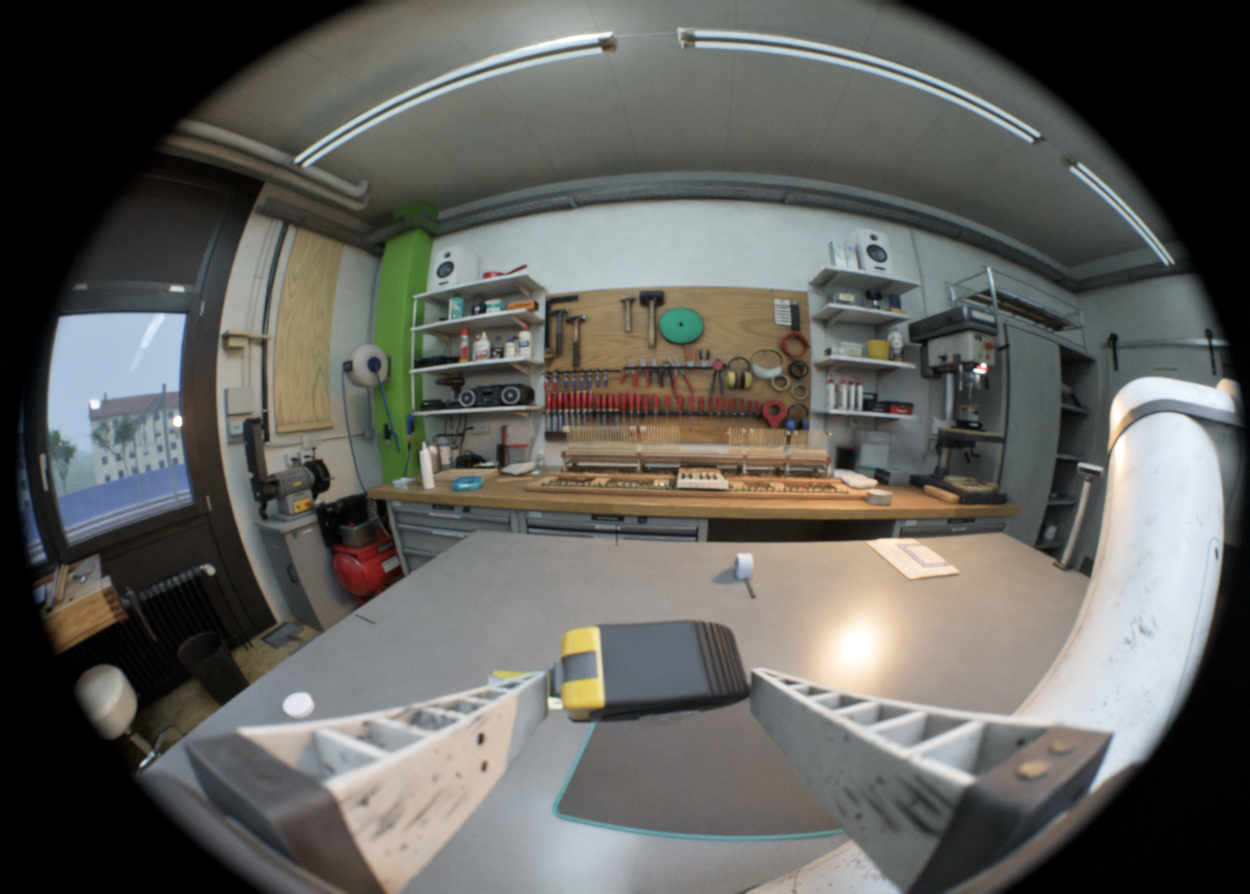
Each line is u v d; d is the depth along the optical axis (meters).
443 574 0.764
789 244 1.535
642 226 1.629
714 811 0.212
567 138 1.133
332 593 1.425
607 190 1.476
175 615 0.584
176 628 0.562
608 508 1.240
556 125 1.007
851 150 0.971
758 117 0.881
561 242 1.712
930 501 1.144
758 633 0.553
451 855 0.127
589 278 1.751
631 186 1.453
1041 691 0.056
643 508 1.221
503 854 0.144
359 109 0.483
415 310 1.677
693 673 0.094
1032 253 1.093
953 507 1.043
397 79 0.382
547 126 1.007
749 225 1.539
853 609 0.592
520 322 1.749
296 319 1.357
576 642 0.104
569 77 0.636
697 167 1.429
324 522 1.356
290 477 1.292
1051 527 1.307
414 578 0.728
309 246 1.228
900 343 1.407
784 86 0.601
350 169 0.933
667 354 1.784
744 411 1.797
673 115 0.944
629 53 0.487
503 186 1.562
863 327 1.592
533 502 1.278
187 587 0.699
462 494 1.334
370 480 2.210
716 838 0.174
